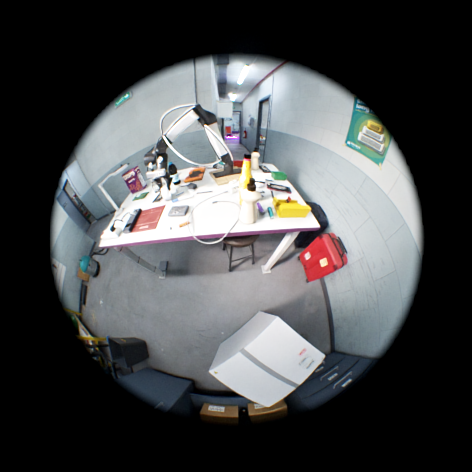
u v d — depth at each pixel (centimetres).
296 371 26.5
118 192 146.4
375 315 23.8
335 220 80.3
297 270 113.3
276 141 154.9
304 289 100.8
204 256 123.2
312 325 77.5
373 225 38.5
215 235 40.9
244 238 70.4
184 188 58.3
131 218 42.2
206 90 49.6
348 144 36.3
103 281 88.3
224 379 27.0
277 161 176.4
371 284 37.3
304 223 43.2
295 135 98.9
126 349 31.1
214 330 81.0
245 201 33.6
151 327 73.3
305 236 104.4
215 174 61.9
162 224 42.8
